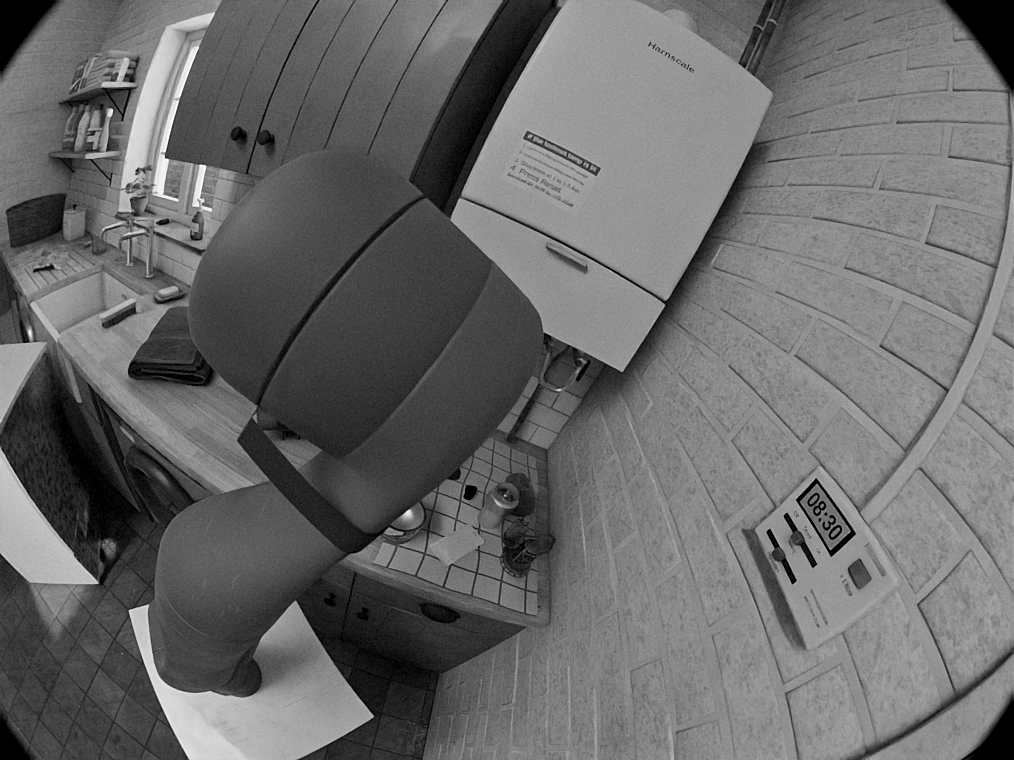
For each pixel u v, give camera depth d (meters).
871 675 0.084
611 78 0.386
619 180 0.483
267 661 0.372
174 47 0.414
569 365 0.984
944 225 0.098
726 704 0.199
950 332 0.109
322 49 0.349
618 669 0.374
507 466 0.984
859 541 0.155
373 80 0.396
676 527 0.438
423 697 0.962
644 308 0.592
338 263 0.065
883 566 0.121
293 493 0.098
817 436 0.267
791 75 0.343
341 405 0.077
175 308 0.720
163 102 0.599
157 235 0.819
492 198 0.523
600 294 0.590
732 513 0.349
